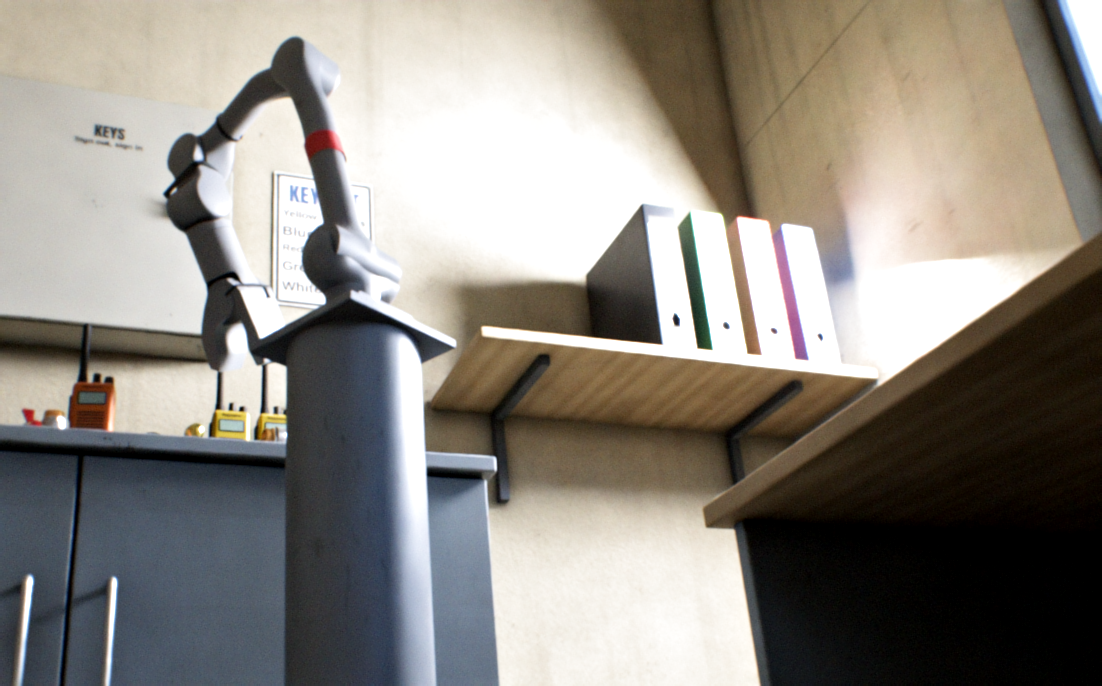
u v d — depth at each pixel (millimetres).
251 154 2246
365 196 2295
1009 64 1919
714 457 2335
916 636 1450
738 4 2784
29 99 2013
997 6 1955
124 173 2018
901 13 2196
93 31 2235
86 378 1582
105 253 1942
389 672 1101
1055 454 1301
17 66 2144
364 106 2393
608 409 2210
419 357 1307
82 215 1956
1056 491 1426
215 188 1603
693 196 2620
